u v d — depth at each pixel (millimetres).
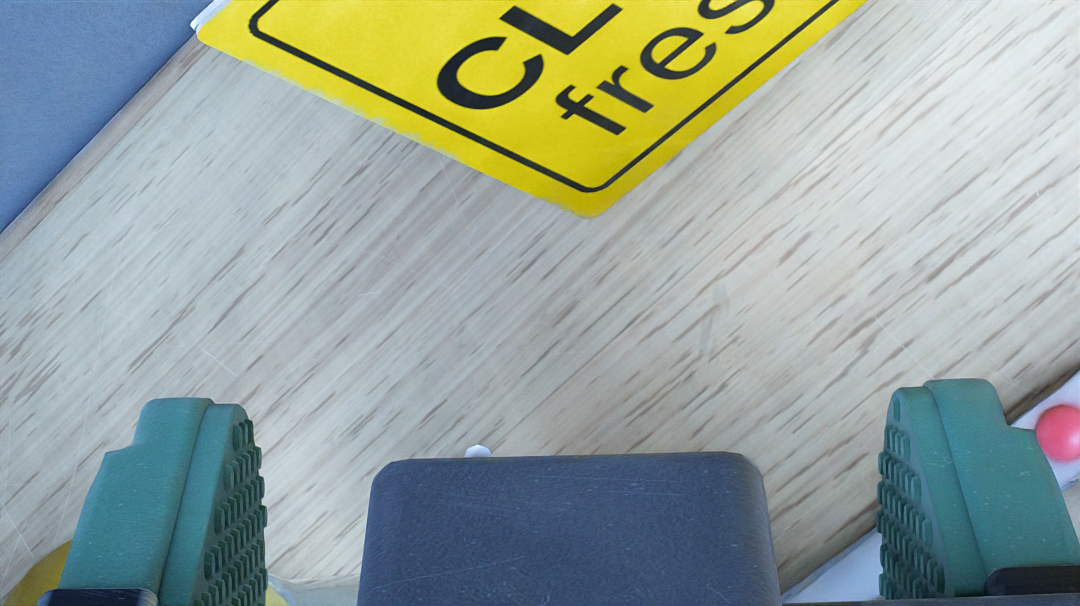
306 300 552
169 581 235
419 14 454
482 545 189
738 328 499
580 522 192
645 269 511
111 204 584
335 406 544
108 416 575
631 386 509
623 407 509
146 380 571
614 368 511
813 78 499
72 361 583
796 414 490
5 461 589
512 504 195
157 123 580
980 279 475
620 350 511
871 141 490
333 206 552
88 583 234
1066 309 466
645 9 474
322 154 556
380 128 549
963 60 483
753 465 201
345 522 539
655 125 502
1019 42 478
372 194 547
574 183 507
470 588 184
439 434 530
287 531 546
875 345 484
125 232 581
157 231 576
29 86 564
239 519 267
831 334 489
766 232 499
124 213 581
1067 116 471
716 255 504
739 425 496
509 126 486
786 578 486
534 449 518
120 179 584
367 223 547
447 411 530
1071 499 460
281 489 548
